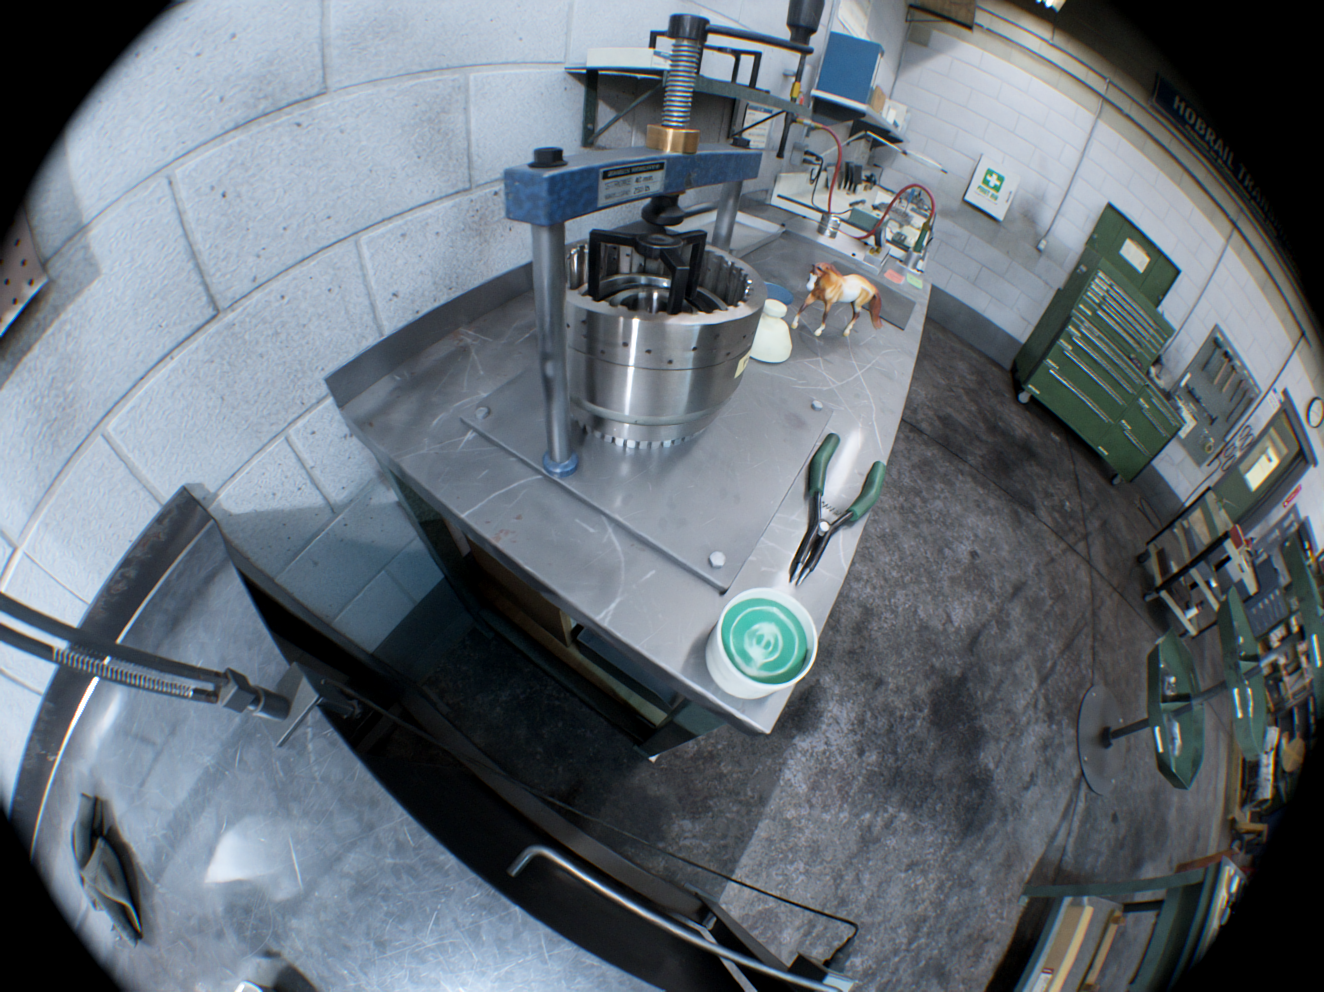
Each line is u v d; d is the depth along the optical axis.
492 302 0.661
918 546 1.608
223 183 0.194
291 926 0.174
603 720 1.153
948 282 2.717
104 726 0.191
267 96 0.161
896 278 1.037
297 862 0.216
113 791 0.152
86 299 0.111
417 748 1.029
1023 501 1.877
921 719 1.200
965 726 1.182
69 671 0.166
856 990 0.663
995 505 1.818
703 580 0.426
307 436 0.500
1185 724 0.624
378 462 0.622
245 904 0.167
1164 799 0.804
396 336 0.535
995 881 0.826
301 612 0.555
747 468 0.498
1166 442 1.598
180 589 0.328
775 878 0.915
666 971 0.407
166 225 0.162
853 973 0.705
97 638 0.102
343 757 0.286
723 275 0.455
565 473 0.459
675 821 1.006
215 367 0.316
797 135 1.191
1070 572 1.634
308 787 0.261
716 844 0.973
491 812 0.760
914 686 1.268
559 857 0.320
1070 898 0.558
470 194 0.497
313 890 0.205
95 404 0.173
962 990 0.572
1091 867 0.740
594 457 0.484
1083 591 1.571
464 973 0.196
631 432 0.465
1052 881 0.762
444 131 0.381
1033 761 1.083
